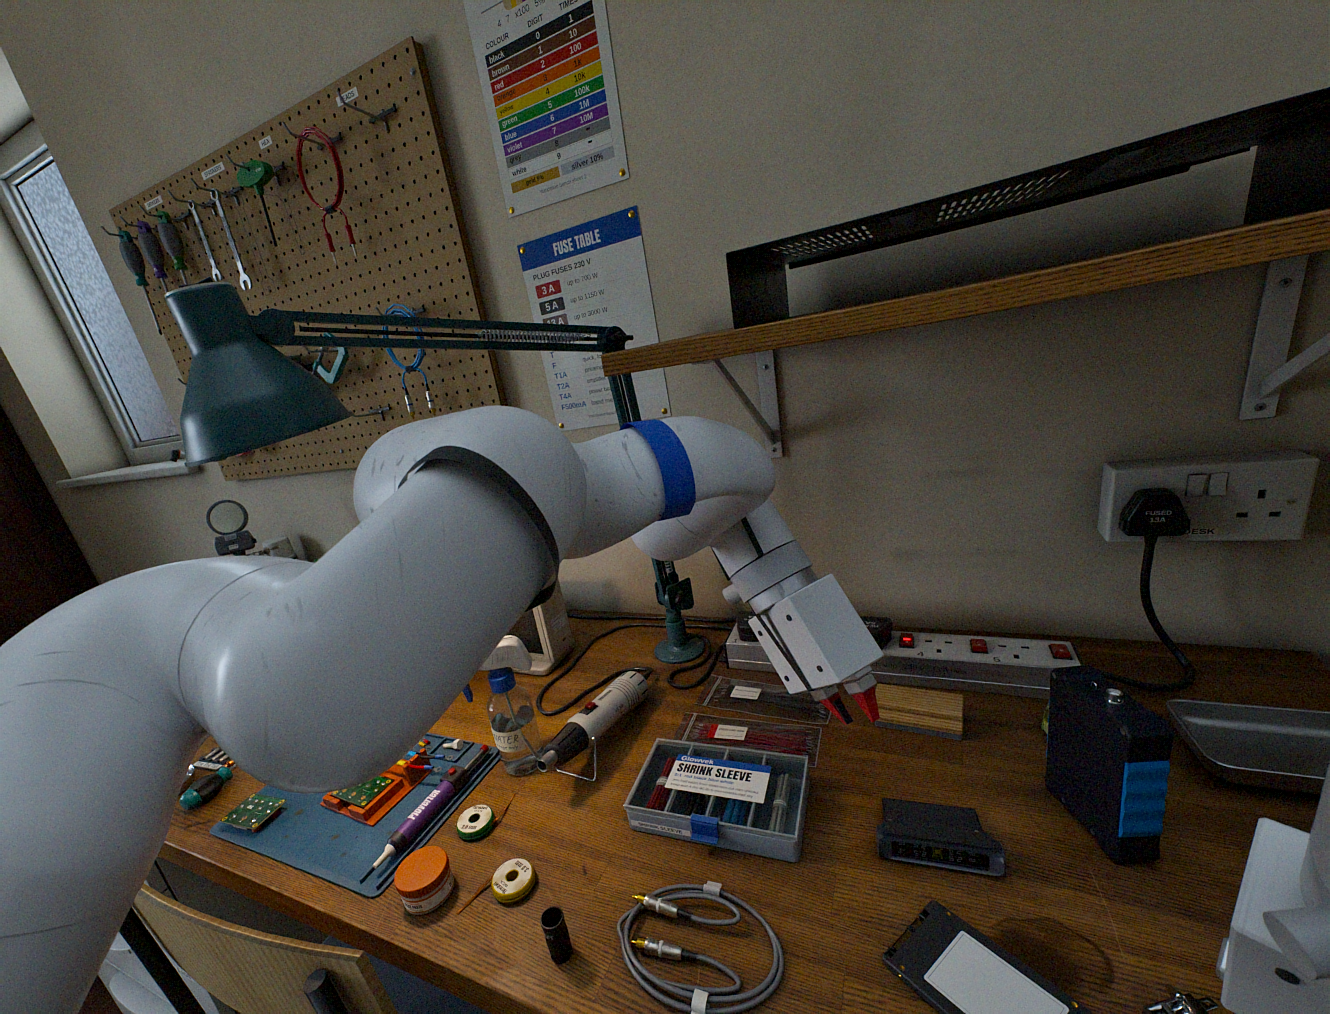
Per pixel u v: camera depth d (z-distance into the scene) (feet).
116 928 0.738
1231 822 1.602
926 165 2.134
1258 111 1.179
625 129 2.533
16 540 6.221
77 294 5.905
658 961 1.501
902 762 1.980
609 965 1.514
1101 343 2.103
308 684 0.634
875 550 2.719
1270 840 0.799
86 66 3.821
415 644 0.721
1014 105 1.984
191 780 2.630
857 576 2.803
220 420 1.587
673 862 1.771
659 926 1.588
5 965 0.626
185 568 0.912
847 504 2.699
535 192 2.806
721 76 2.310
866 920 1.505
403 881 1.761
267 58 3.204
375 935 1.734
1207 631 2.283
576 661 3.025
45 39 3.891
